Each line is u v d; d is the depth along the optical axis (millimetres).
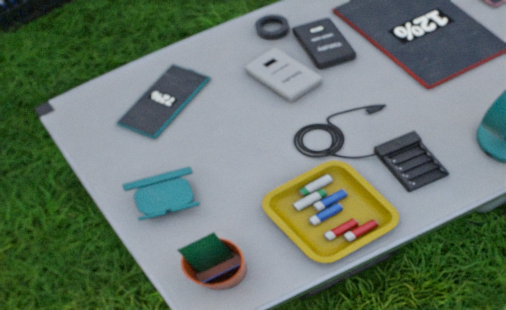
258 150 951
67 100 977
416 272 1603
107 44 1797
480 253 1608
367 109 964
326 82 985
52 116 968
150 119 953
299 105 973
